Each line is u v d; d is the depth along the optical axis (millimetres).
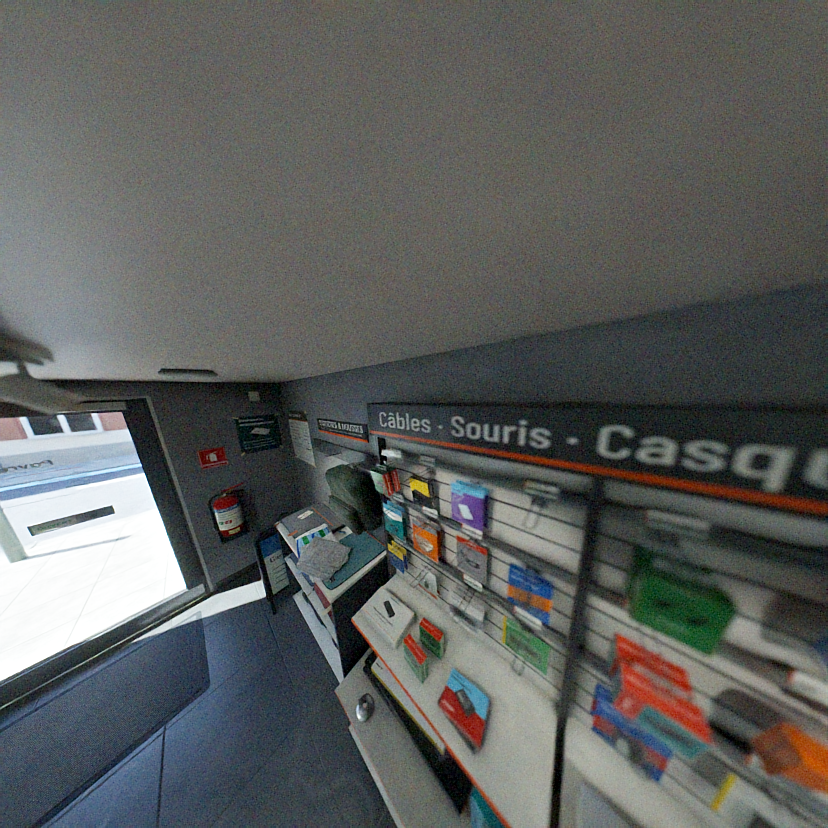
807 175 122
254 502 1712
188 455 1394
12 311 262
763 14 68
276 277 207
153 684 1058
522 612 564
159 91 80
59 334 354
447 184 120
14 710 988
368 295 252
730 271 226
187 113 86
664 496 361
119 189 116
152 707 979
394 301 271
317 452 1474
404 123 92
